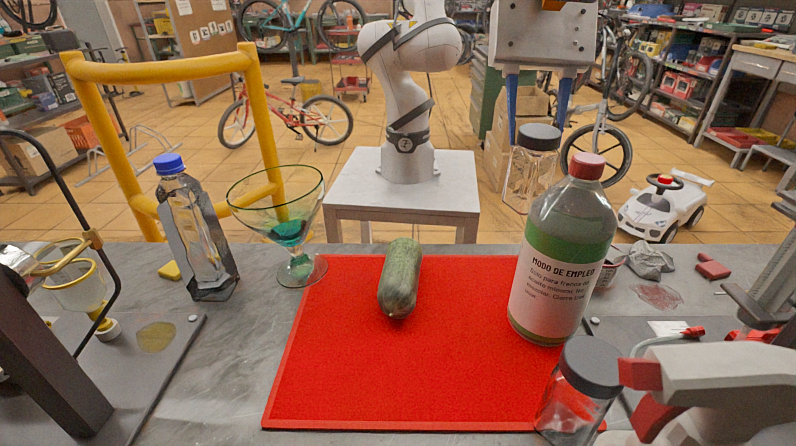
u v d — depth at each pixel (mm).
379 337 454
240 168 3024
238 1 6891
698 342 438
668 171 2936
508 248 614
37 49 4030
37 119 2669
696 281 541
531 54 444
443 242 2132
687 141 3514
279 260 590
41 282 290
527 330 436
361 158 1124
